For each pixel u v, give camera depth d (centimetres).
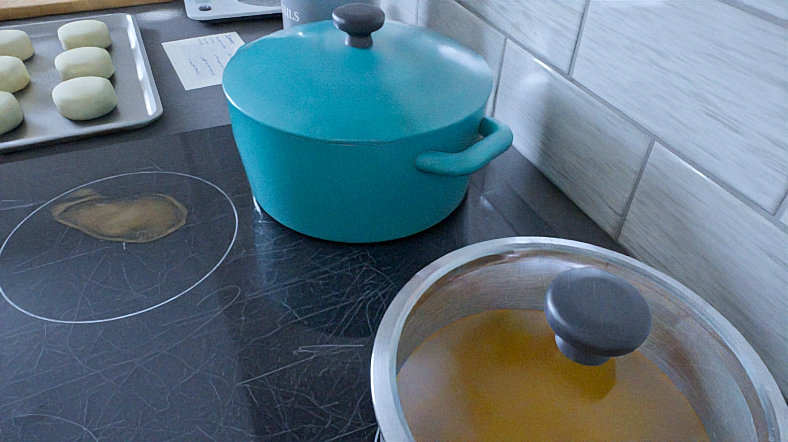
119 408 33.2
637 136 41.5
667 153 39.3
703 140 36.3
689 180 38.0
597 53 43.2
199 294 40.3
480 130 42.8
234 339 37.3
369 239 44.0
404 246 44.8
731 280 36.8
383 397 23.2
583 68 45.1
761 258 34.4
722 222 36.4
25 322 37.9
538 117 52.3
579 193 49.3
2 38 68.0
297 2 61.6
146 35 77.5
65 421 32.4
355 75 40.3
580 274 22.6
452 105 40.0
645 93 39.8
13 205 47.4
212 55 73.0
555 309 21.3
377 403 23.0
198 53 73.4
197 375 35.1
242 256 43.4
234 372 35.3
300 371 35.5
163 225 45.8
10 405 33.1
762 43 31.2
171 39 76.7
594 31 43.0
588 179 47.7
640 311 21.2
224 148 55.0
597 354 20.6
